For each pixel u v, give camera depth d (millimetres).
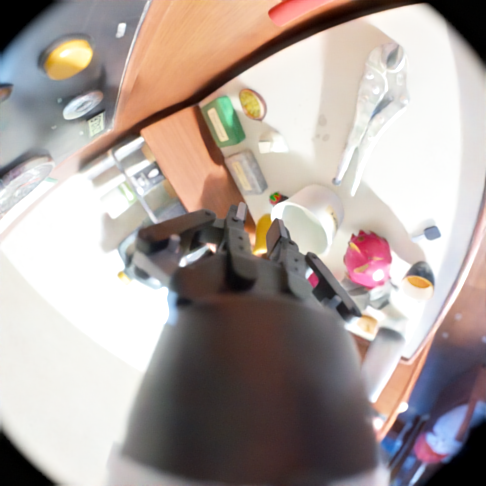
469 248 180
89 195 503
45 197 409
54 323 439
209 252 681
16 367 204
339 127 256
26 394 183
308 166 353
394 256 322
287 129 329
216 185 528
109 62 74
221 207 553
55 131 104
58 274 490
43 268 456
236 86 330
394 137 203
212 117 397
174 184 458
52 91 61
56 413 215
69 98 80
